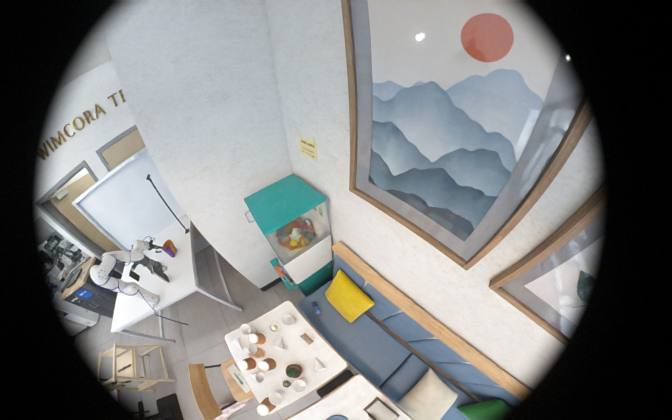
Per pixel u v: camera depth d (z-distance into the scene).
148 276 0.784
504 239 0.193
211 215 0.829
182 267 0.925
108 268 0.308
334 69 0.390
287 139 0.914
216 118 0.598
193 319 1.156
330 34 0.302
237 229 1.012
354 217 0.742
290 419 0.261
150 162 0.939
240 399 0.404
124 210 0.836
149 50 0.192
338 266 1.045
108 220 0.687
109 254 0.343
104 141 0.524
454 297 0.378
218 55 0.412
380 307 0.804
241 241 1.082
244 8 0.310
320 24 0.292
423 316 0.517
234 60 0.476
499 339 0.186
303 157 0.863
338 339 0.837
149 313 0.546
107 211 0.663
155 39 0.181
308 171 0.896
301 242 0.944
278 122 0.840
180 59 0.310
